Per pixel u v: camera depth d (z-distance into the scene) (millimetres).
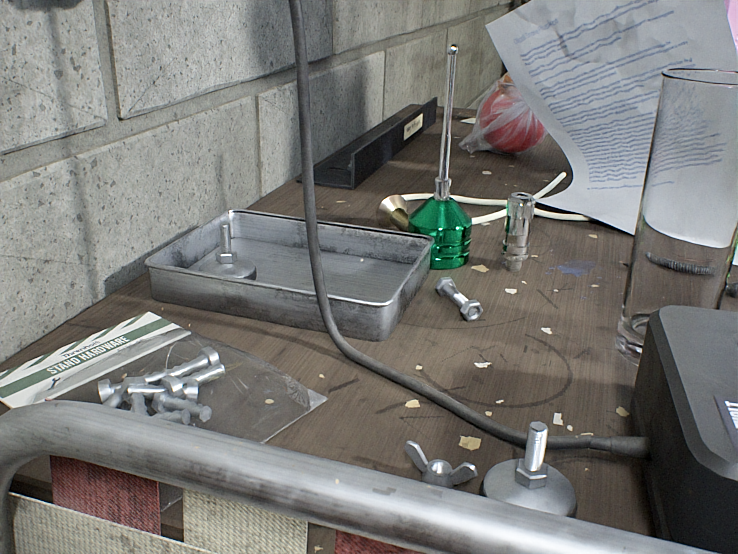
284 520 269
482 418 350
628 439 317
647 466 313
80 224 452
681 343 317
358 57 914
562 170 803
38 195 413
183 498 283
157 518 290
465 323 457
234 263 488
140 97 490
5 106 381
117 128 479
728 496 242
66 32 415
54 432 263
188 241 513
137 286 495
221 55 583
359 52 914
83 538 306
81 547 308
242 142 640
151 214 524
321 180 731
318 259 403
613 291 507
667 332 326
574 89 651
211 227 542
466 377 397
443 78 1383
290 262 532
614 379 399
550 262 554
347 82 875
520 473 291
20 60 385
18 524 317
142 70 487
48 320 438
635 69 594
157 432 255
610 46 600
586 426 358
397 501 226
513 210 512
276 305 444
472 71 1665
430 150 872
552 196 706
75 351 408
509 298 492
